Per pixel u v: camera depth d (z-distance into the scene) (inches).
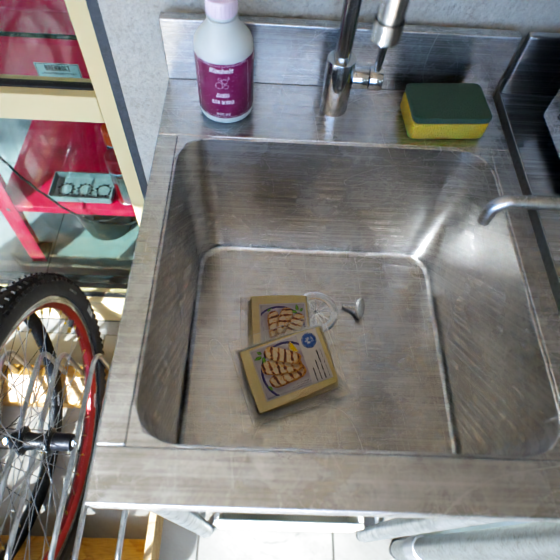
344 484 15.18
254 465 15.35
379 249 29.58
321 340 24.21
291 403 24.09
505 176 22.00
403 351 26.72
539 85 24.35
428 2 21.82
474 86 23.12
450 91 22.87
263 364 23.80
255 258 29.38
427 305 28.23
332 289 28.51
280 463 15.41
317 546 45.62
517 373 19.27
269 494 14.95
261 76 24.16
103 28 23.28
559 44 22.42
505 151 22.81
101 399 48.17
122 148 32.50
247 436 24.10
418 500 15.03
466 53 22.80
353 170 24.01
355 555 45.38
